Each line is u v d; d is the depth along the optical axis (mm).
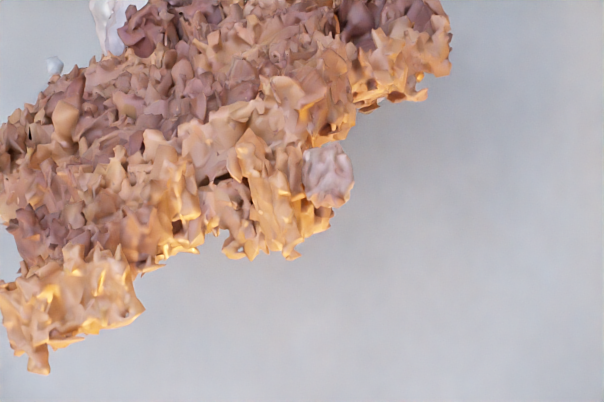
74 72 139
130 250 106
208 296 165
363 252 159
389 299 160
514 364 160
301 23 121
